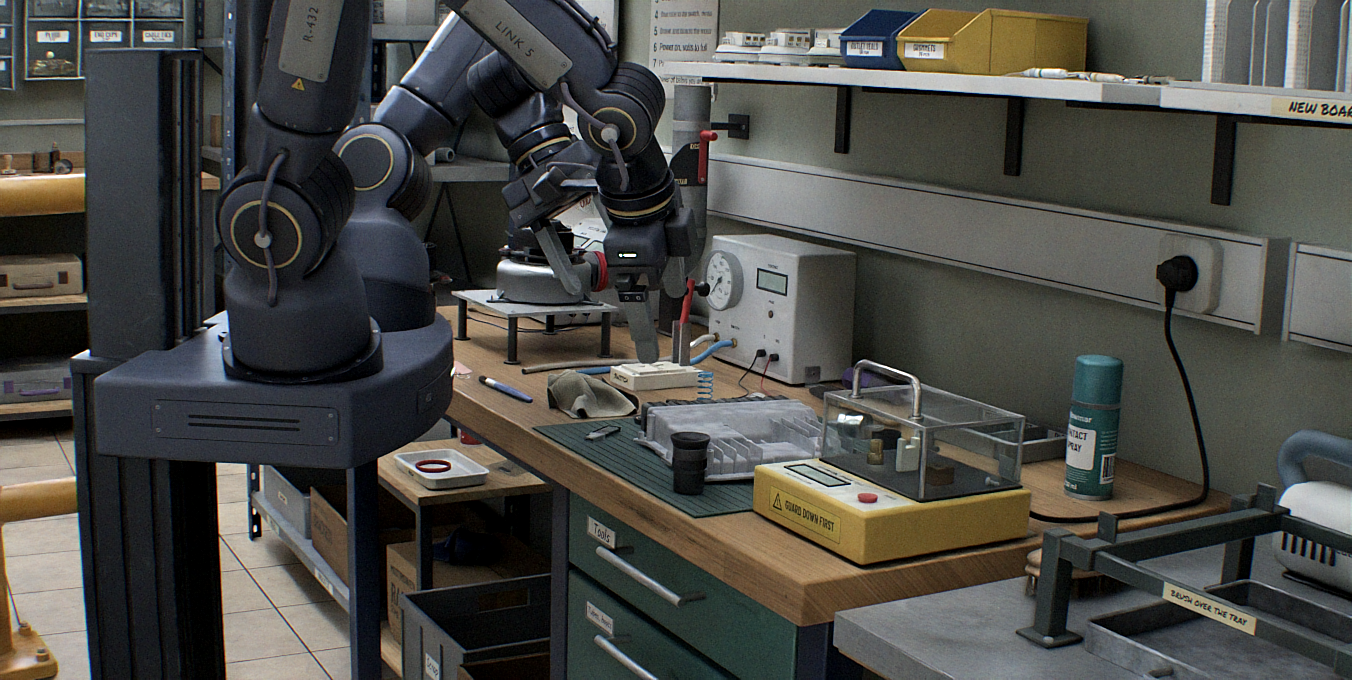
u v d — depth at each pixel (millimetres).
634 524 1586
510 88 1574
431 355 1593
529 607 2768
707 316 2628
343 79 1318
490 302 2265
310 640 3355
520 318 2584
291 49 1287
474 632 2718
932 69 1712
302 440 1424
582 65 1292
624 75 1322
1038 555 1316
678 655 1608
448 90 1786
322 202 1369
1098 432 1586
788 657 1419
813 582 1323
